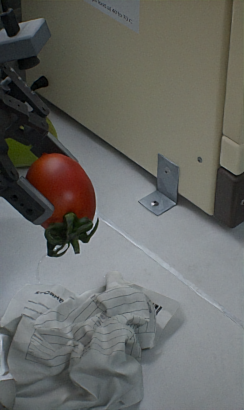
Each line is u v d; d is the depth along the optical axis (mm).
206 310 957
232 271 996
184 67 958
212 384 893
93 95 1095
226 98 932
